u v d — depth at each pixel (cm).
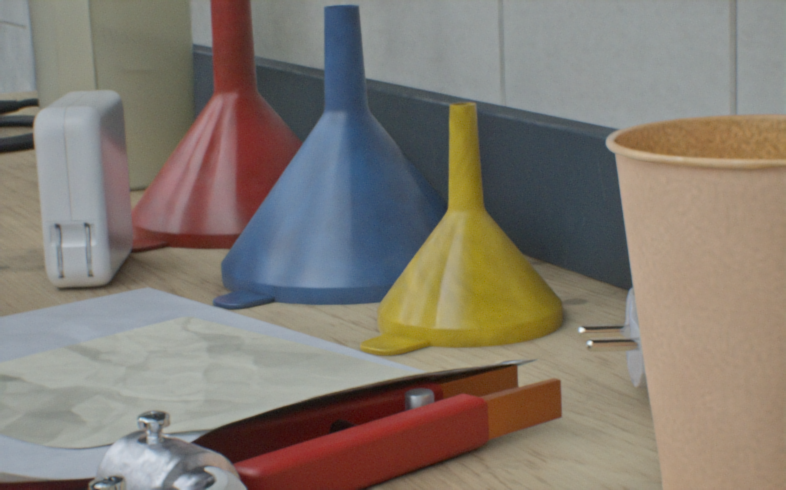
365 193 82.7
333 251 81.4
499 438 61.0
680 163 48.5
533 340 73.3
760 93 73.3
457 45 96.9
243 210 94.5
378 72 106.5
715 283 49.2
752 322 49.2
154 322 78.5
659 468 57.3
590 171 82.4
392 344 72.6
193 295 83.8
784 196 47.9
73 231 84.7
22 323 79.3
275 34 120.6
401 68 103.6
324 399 59.9
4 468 58.4
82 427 63.5
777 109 72.5
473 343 72.6
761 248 48.4
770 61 72.5
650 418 62.4
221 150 96.1
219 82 97.7
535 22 89.1
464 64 96.5
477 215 74.8
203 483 49.3
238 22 96.9
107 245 85.2
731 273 48.9
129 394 67.5
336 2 110.7
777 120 55.6
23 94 167.9
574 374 68.2
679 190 49.0
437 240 74.8
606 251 82.1
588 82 85.3
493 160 90.8
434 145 96.6
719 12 75.1
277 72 115.9
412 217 83.0
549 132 85.3
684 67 78.0
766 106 73.1
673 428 52.0
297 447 55.1
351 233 81.7
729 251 48.8
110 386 68.6
